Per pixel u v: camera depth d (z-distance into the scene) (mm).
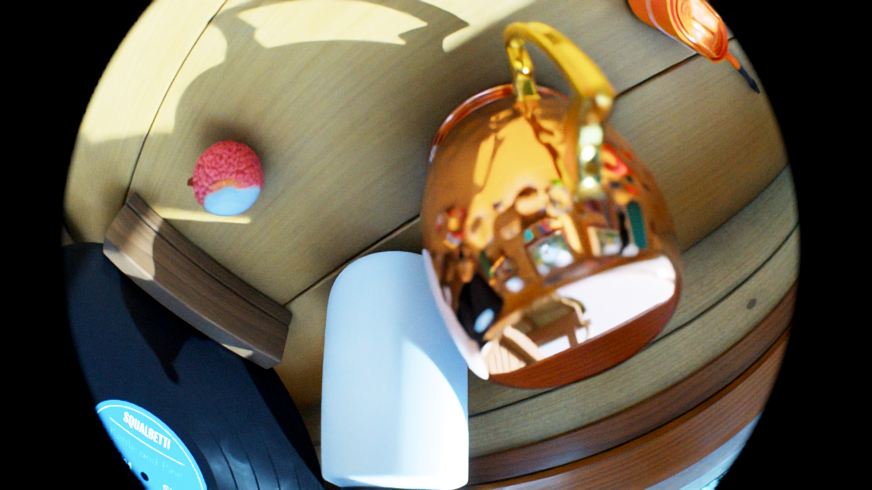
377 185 159
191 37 93
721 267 171
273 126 133
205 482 124
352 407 122
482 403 249
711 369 133
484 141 91
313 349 265
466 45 114
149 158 132
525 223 72
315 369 293
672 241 69
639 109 129
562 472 144
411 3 101
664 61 108
